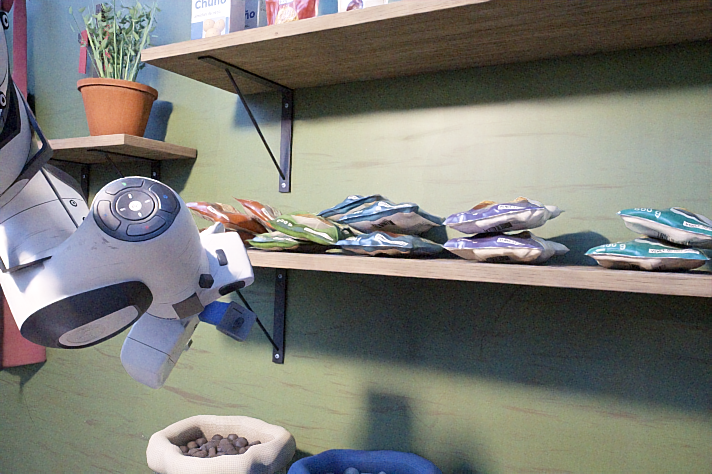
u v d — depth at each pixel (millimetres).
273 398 1111
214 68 982
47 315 501
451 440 935
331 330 1051
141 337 663
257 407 1130
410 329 974
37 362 1447
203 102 1217
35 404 1481
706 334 766
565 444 849
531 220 688
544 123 874
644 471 798
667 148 792
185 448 968
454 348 936
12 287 513
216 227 721
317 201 1072
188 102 1239
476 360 917
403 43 824
